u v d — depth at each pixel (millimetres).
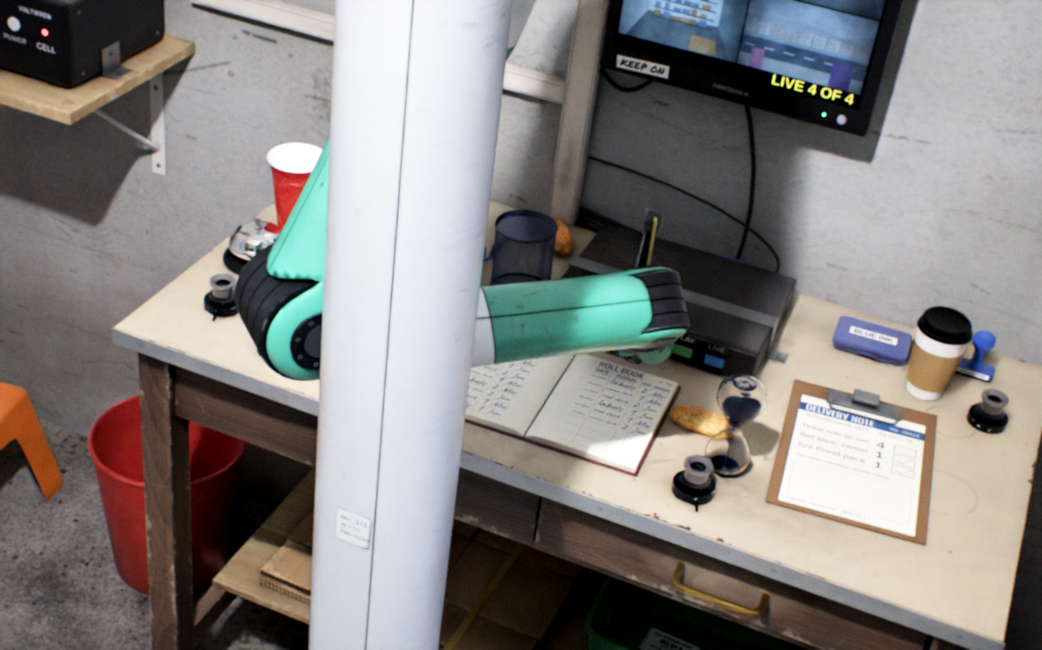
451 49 935
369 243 1020
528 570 2165
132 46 2051
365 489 1147
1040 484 1948
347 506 1164
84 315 2527
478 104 973
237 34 2101
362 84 958
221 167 2237
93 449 2282
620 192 1979
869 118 1711
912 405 1745
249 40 2098
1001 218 1784
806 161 1849
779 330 1853
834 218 1873
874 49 1665
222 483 2260
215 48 2129
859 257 1886
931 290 1869
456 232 1024
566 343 1364
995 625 1440
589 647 1968
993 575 1502
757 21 1703
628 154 1945
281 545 2198
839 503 1566
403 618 1234
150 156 2284
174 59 2099
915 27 1710
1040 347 1849
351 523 1171
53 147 2357
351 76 963
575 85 1902
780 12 1687
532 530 1639
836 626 1524
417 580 1215
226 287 1727
